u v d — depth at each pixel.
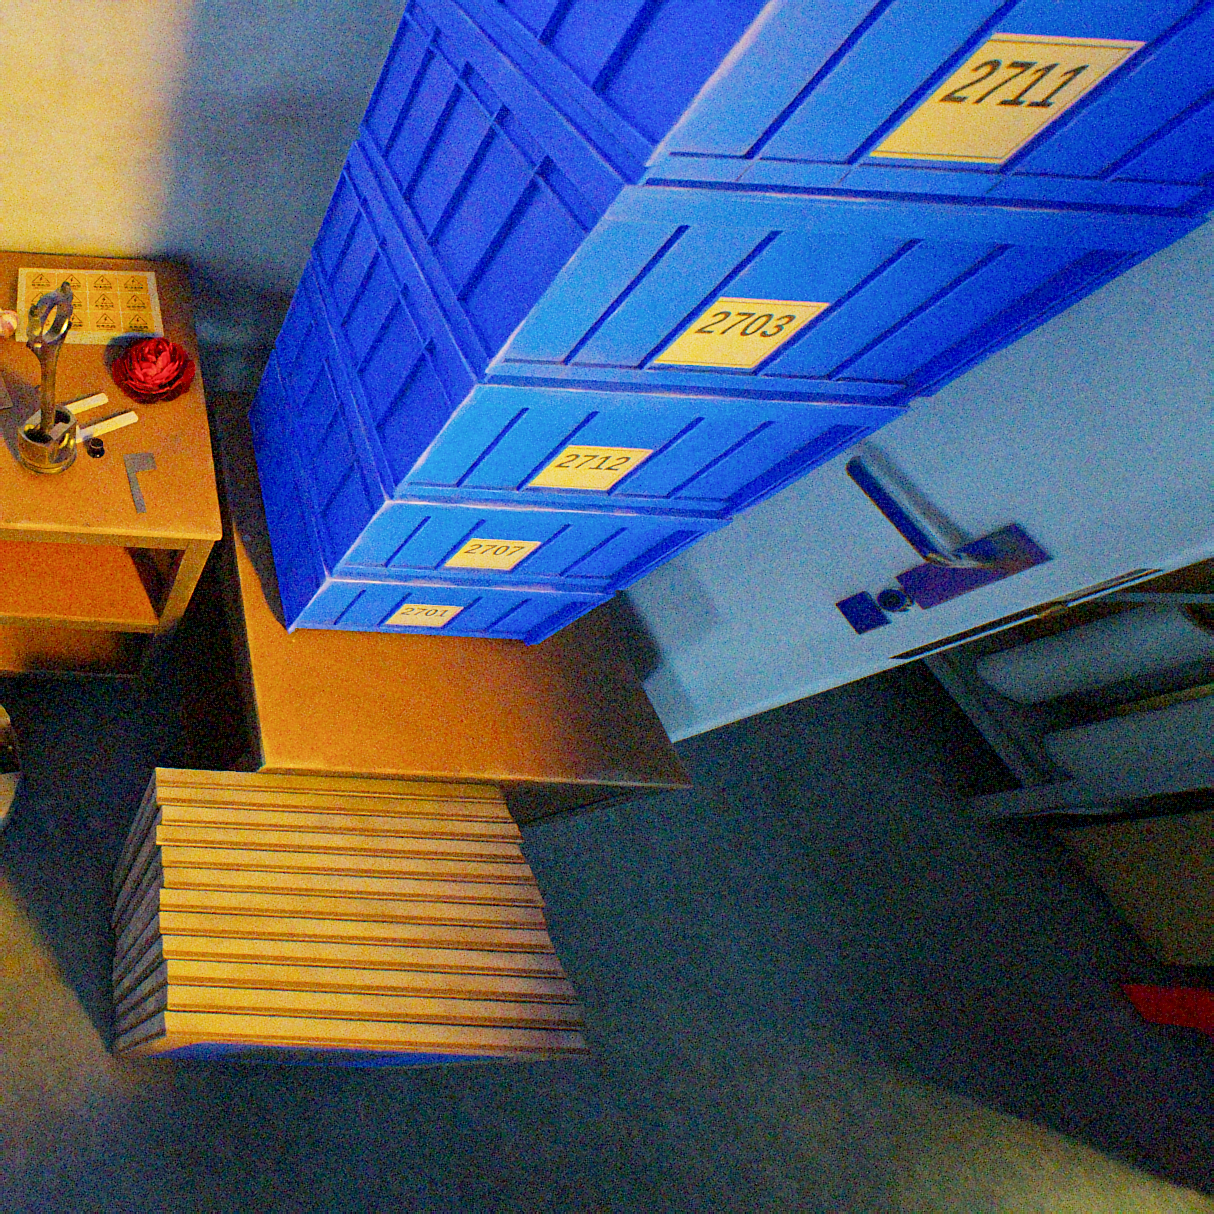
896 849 1.420
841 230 0.424
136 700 1.558
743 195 0.408
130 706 1.548
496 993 0.751
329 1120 1.122
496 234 0.530
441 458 0.651
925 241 0.440
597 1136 1.122
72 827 1.385
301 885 0.811
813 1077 1.181
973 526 0.662
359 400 0.771
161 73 1.091
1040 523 0.617
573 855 1.389
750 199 0.410
